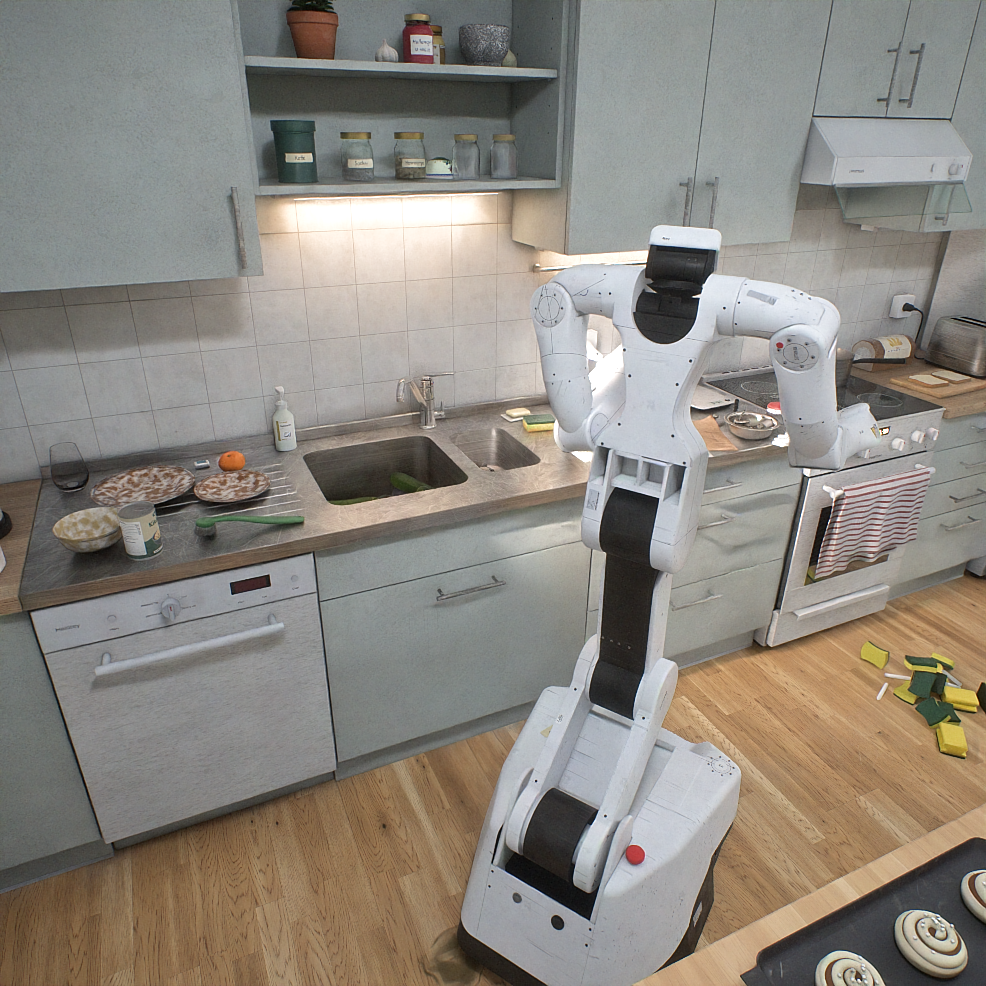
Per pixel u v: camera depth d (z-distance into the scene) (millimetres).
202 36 1471
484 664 2174
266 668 1837
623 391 1586
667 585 1565
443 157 2003
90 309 1884
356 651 1959
